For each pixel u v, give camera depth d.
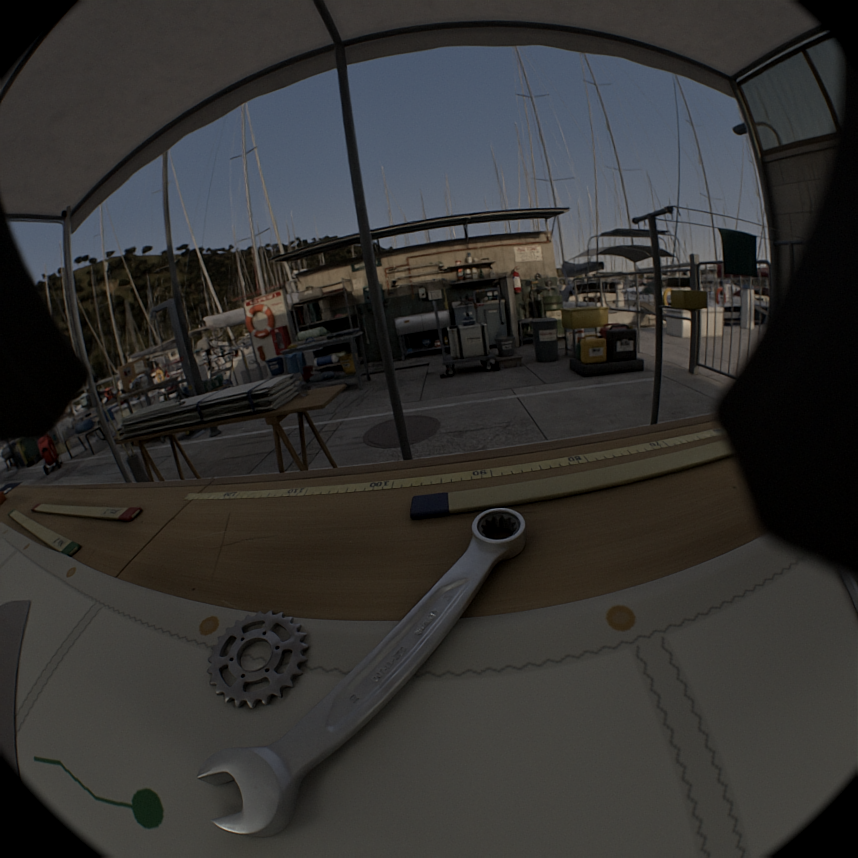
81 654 0.097
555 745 0.083
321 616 0.170
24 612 0.096
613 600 0.148
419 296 5.855
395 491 0.302
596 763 0.069
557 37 0.943
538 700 0.106
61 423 6.007
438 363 5.074
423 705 0.112
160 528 0.271
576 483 0.254
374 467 0.356
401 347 5.722
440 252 5.508
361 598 0.183
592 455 0.301
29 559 0.176
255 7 0.488
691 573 0.144
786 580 0.103
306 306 5.492
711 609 0.116
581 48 0.964
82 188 1.059
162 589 0.184
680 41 0.650
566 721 0.092
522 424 2.343
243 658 0.136
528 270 5.598
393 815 0.060
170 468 2.560
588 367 3.180
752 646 0.083
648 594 0.143
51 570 0.169
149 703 0.088
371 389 4.125
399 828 0.054
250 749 0.075
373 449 2.335
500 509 0.224
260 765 0.068
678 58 0.807
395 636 0.143
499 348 4.113
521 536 0.197
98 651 0.107
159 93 0.752
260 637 0.148
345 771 0.080
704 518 0.181
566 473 0.282
